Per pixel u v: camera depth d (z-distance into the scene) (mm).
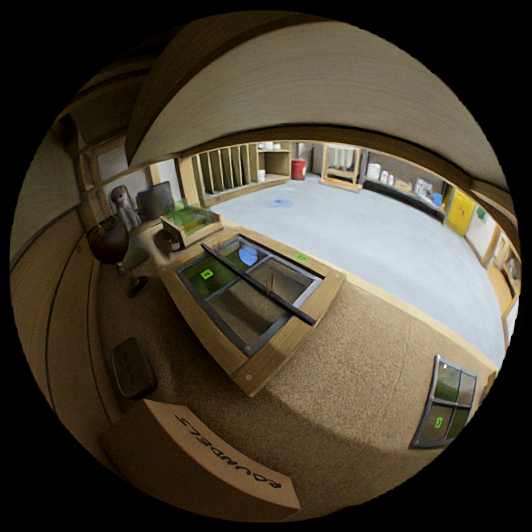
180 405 133
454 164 69
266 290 259
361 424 112
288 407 153
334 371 186
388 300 292
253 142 306
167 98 59
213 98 80
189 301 246
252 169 1476
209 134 271
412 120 50
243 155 1309
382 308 260
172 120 109
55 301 88
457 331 277
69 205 171
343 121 144
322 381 177
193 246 452
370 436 90
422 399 98
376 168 1695
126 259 357
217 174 1224
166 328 244
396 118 65
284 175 1922
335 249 740
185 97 63
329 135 198
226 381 183
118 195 477
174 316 266
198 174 1038
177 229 420
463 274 516
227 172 1283
